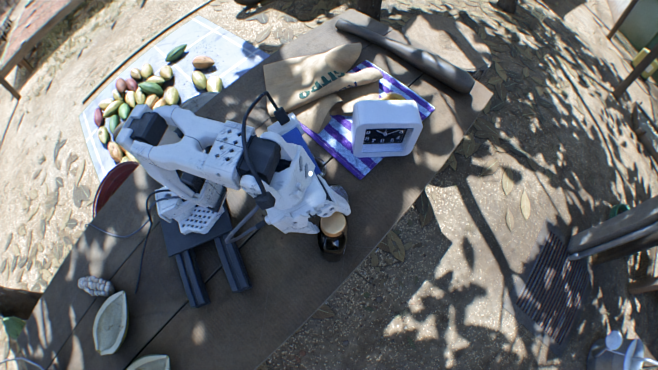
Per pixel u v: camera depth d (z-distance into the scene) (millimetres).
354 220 490
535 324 923
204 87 1364
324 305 992
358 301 1005
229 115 578
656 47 914
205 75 1451
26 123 1433
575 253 993
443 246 1086
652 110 1622
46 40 2146
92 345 361
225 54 1520
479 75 844
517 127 1335
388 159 536
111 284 406
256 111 581
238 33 1612
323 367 901
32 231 1038
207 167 215
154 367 350
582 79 1596
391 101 446
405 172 526
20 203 1110
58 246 1021
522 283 1005
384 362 907
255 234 478
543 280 1000
